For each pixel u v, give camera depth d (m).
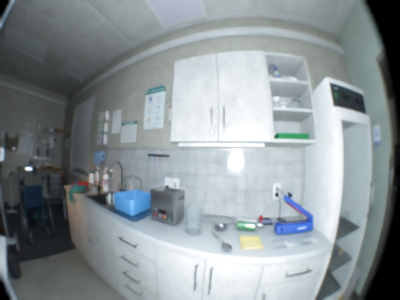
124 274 0.842
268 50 1.125
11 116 1.001
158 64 1.606
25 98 1.439
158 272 0.777
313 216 0.617
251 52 0.897
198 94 1.036
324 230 0.493
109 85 1.980
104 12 1.074
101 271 1.035
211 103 0.994
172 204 0.980
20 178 1.350
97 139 1.873
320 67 0.869
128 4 1.078
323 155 0.619
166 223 0.994
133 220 0.952
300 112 0.784
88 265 1.250
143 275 0.822
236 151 1.202
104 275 1.014
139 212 1.126
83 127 2.291
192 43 1.455
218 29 1.292
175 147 1.435
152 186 1.498
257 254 0.571
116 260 0.936
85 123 2.285
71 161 2.505
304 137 0.759
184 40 1.438
